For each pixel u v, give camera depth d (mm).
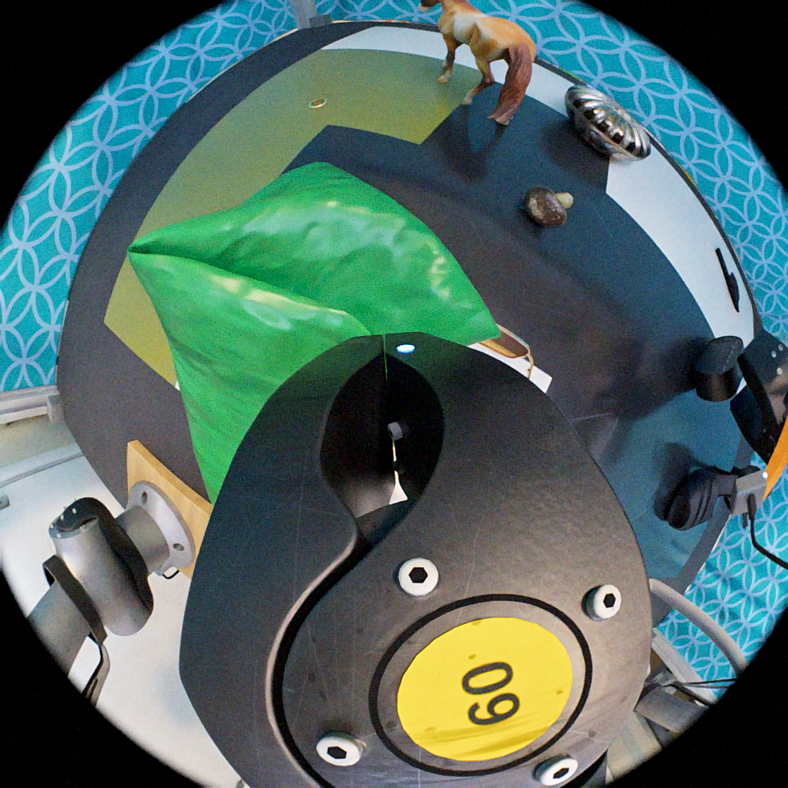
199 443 150
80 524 61
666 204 151
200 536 170
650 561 213
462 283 119
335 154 149
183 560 159
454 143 149
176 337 106
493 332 129
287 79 122
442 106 141
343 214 103
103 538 78
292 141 144
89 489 301
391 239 112
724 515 231
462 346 72
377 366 71
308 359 129
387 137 148
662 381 179
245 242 96
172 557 151
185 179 140
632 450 186
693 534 218
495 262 165
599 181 152
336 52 112
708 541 235
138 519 129
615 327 172
